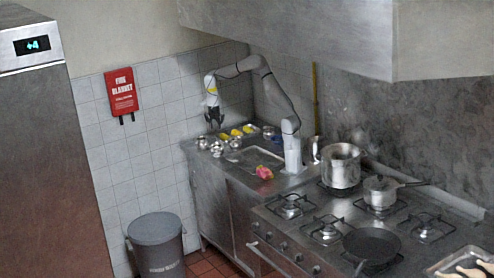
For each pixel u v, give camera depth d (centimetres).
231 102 404.1
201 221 405.7
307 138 340.3
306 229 277.6
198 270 400.9
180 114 383.1
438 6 167.7
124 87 350.2
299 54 199.6
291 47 202.4
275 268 278.9
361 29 169.6
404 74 167.8
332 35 181.6
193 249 422.7
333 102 335.8
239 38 231.1
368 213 284.3
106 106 351.5
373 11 163.3
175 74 372.3
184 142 387.6
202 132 397.4
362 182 314.1
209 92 338.7
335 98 333.1
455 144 267.0
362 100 313.5
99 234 281.8
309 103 357.4
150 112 369.9
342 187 303.4
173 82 373.2
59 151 257.9
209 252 420.3
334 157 319.7
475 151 258.4
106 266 289.3
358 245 253.2
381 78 168.5
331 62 186.0
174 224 381.3
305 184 321.4
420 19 164.8
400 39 162.4
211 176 367.2
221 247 388.2
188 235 416.3
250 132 386.9
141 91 362.0
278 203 303.5
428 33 168.6
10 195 251.0
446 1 169.1
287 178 324.7
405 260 247.7
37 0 311.7
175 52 368.4
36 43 239.1
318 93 346.4
